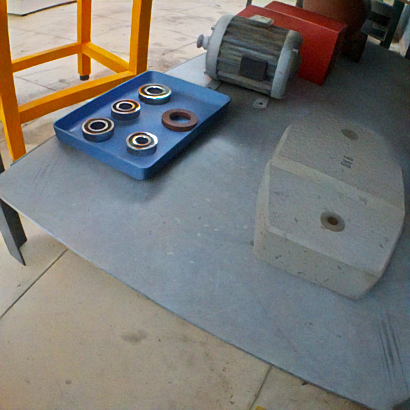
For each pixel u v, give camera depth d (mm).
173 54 1302
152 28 1544
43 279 530
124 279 351
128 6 1870
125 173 462
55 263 557
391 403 287
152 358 475
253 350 317
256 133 592
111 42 1337
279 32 606
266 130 605
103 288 543
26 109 639
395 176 449
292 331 338
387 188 424
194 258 385
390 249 364
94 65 1141
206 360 487
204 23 1731
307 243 352
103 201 423
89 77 1051
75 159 471
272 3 911
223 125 593
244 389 461
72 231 382
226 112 628
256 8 769
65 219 392
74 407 398
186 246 395
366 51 1257
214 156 524
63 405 396
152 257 377
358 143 523
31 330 463
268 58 604
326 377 304
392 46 2464
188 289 356
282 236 357
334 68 960
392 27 1405
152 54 1275
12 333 451
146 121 559
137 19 710
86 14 881
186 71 741
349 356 323
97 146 451
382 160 473
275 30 606
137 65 793
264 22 594
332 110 725
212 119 569
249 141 570
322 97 767
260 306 354
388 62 1219
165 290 350
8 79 562
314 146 461
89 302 520
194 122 559
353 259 344
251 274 382
